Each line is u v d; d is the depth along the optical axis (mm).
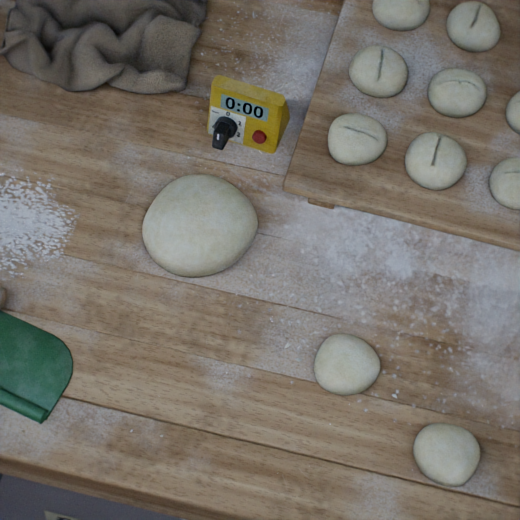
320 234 1592
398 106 1645
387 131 1628
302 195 1598
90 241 1583
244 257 1576
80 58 1645
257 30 1727
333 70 1668
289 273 1568
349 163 1593
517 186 1560
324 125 1631
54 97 1675
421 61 1676
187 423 1481
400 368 1515
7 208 1601
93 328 1532
